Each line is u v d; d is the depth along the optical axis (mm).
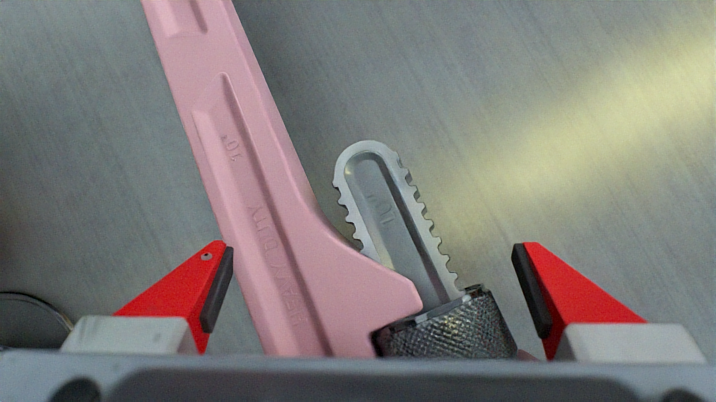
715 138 170
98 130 186
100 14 190
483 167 175
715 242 168
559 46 176
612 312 87
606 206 171
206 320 94
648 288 168
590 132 173
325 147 180
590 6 176
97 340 81
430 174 176
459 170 176
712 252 167
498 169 175
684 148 170
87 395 57
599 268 170
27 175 187
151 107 186
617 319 85
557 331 88
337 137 180
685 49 173
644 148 171
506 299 171
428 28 180
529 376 51
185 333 85
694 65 172
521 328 170
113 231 183
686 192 169
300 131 181
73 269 183
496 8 179
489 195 174
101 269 183
